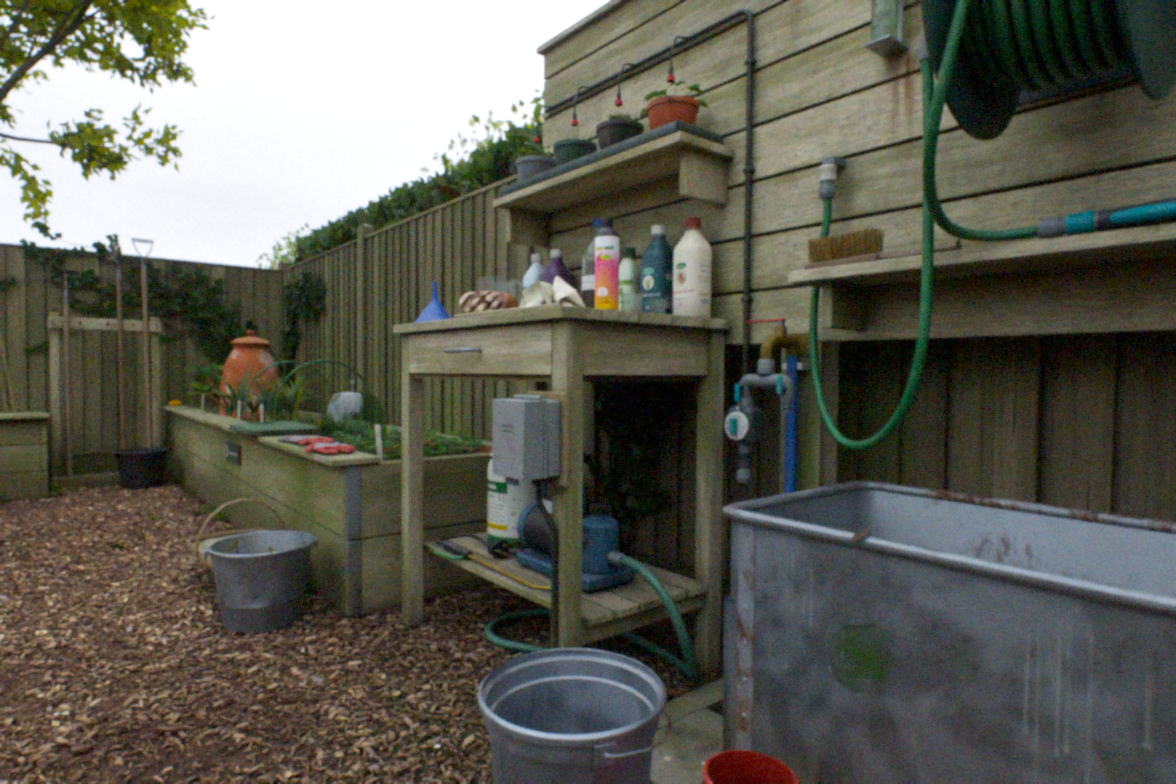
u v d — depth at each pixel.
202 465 3.744
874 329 1.344
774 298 1.526
